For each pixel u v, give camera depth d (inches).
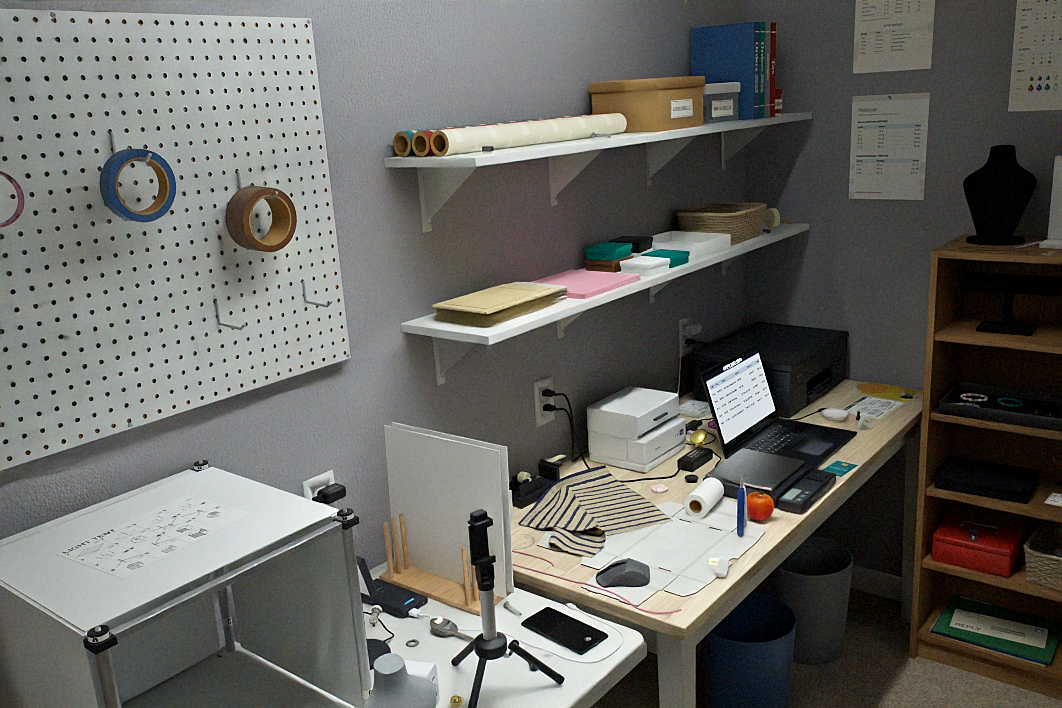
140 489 57.79
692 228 102.71
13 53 49.49
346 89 67.95
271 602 60.18
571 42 87.77
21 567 48.37
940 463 105.95
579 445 97.15
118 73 53.93
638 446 89.83
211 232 59.81
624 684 106.35
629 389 97.24
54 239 52.28
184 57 56.94
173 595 60.72
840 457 91.47
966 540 102.31
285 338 65.31
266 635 61.63
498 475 66.40
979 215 96.88
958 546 102.62
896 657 108.28
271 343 64.44
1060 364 100.43
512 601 69.09
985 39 98.26
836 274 114.48
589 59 90.28
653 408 91.30
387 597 69.50
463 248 79.71
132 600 44.34
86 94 52.80
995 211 95.85
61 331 53.20
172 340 58.62
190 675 61.81
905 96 104.40
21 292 51.26
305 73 63.90
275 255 63.81
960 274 102.64
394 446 72.36
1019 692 101.05
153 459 59.64
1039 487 101.17
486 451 66.60
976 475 101.74
